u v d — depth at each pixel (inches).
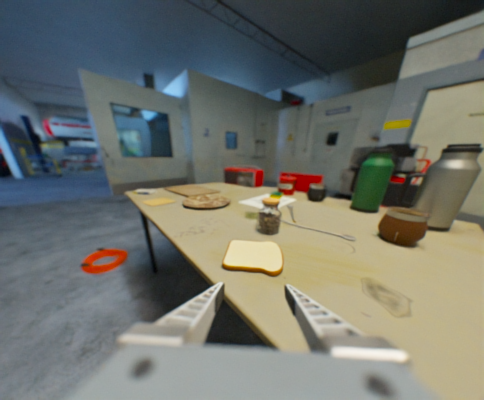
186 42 161.58
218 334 28.70
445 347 7.12
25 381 22.44
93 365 24.24
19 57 185.47
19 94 274.59
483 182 68.38
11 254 50.68
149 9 124.67
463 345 7.20
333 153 149.88
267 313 8.56
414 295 9.81
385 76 188.43
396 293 9.94
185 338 2.67
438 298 9.62
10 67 206.25
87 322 30.45
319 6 122.74
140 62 196.29
